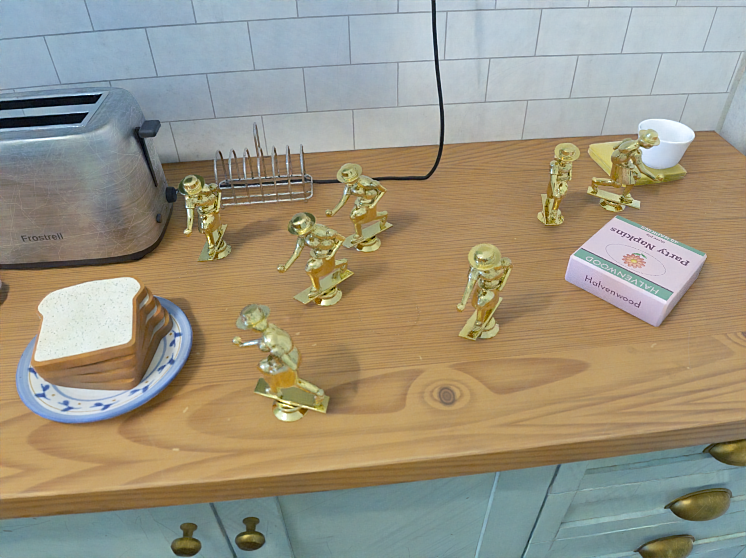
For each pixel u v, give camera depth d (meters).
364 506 0.671
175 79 0.868
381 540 0.738
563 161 0.733
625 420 0.555
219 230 0.779
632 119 1.005
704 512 0.736
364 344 0.638
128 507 0.526
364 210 0.726
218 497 0.530
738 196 0.866
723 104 1.004
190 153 0.953
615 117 0.999
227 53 0.852
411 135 0.979
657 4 0.873
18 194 0.664
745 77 0.970
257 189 0.892
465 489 0.672
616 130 1.017
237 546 0.624
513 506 0.700
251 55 0.858
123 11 0.794
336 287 0.694
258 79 0.884
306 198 0.853
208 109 0.906
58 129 0.643
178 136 0.930
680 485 0.723
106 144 0.653
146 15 0.802
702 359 0.613
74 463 0.523
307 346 0.636
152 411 0.569
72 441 0.542
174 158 0.955
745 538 0.892
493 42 0.887
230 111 0.913
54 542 0.653
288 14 0.825
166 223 0.799
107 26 0.804
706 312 0.669
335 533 0.710
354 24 0.846
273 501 0.624
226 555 0.702
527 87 0.944
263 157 0.878
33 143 0.630
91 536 0.652
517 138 1.006
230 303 0.691
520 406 0.570
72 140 0.635
